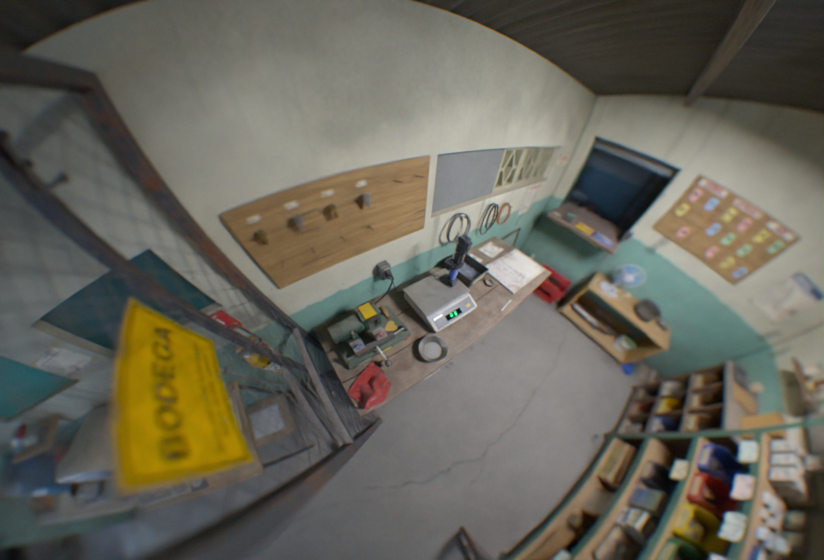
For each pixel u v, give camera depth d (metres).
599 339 1.504
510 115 0.643
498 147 0.758
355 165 0.512
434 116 0.508
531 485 0.843
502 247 1.348
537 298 2.015
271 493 0.186
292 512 0.144
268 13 0.161
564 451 0.963
